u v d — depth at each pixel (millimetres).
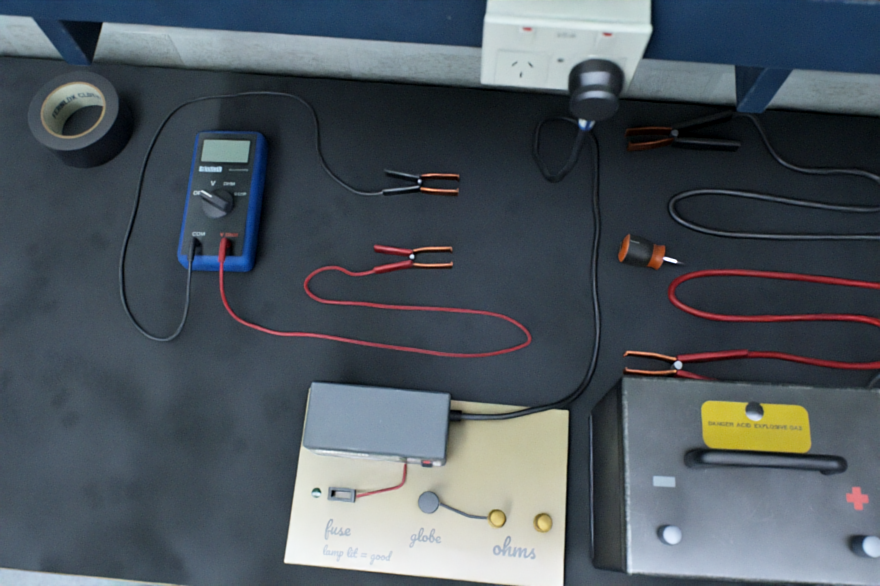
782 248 938
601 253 938
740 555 659
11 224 960
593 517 822
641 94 1032
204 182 931
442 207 961
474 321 912
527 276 930
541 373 891
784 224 948
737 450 652
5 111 1013
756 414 697
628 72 571
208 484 854
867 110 1021
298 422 875
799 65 600
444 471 838
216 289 929
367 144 991
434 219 956
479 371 892
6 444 871
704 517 670
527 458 842
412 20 590
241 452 865
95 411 882
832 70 602
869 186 964
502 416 847
